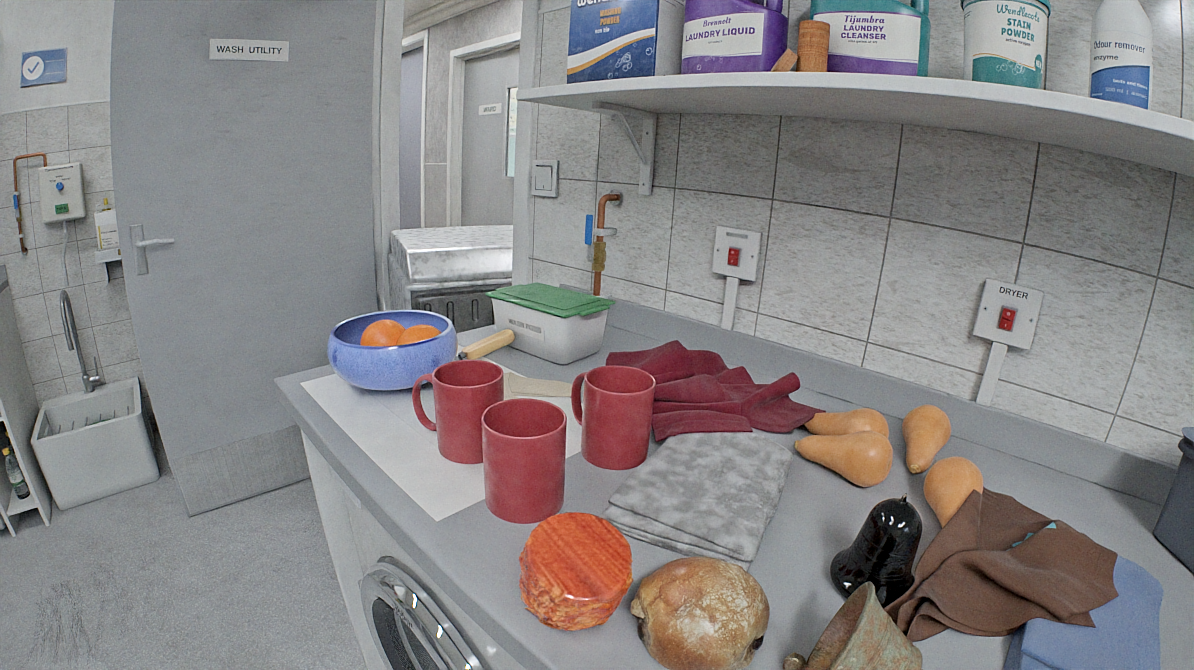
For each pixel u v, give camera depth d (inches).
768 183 31.98
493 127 132.83
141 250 48.43
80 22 49.80
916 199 25.98
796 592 15.48
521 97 32.21
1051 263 21.59
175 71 45.37
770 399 28.23
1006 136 21.54
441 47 137.11
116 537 51.97
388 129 70.87
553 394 29.07
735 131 32.63
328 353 26.27
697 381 28.50
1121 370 19.72
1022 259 22.64
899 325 28.22
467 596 14.97
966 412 25.52
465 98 138.74
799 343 32.97
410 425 24.75
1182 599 11.81
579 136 41.87
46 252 56.78
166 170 48.39
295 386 27.69
